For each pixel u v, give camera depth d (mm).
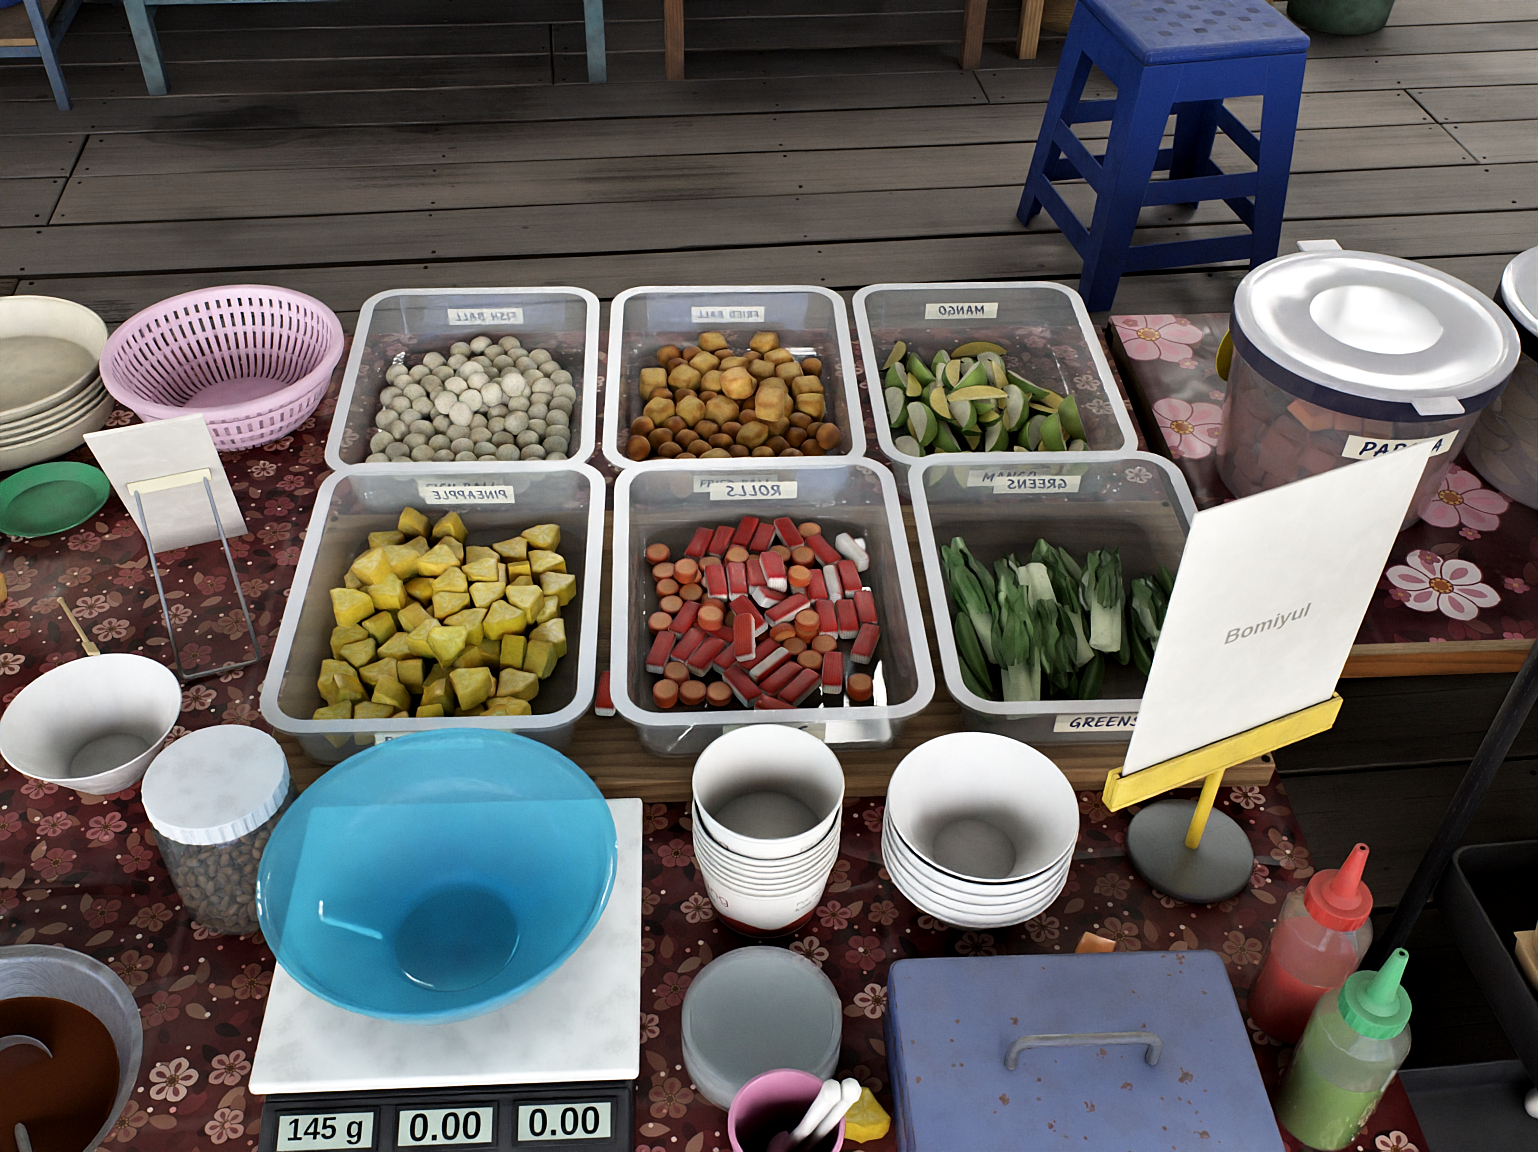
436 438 1660
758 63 3575
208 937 1209
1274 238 2766
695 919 1230
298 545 1565
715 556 1498
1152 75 2513
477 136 3262
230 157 3165
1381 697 2060
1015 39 3709
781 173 3164
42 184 3057
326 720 1249
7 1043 1099
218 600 1501
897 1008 1072
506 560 1478
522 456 1652
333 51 3569
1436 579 1545
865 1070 1132
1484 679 2090
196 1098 1107
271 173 3114
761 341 1807
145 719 1354
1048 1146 996
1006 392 1746
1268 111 2604
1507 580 1546
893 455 1583
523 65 3535
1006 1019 1066
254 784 1148
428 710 1301
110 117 3286
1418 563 1563
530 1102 1016
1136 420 1758
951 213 3047
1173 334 1879
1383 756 1980
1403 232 3024
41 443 1626
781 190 3109
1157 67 2506
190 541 1546
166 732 1280
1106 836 1302
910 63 3592
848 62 3589
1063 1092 1025
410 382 1742
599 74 3456
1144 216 3053
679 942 1213
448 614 1381
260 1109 1101
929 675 1301
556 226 2977
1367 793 1933
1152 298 2820
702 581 1469
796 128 3320
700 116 3370
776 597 1427
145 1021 1152
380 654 1373
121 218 2962
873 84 3493
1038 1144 997
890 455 1583
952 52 3643
